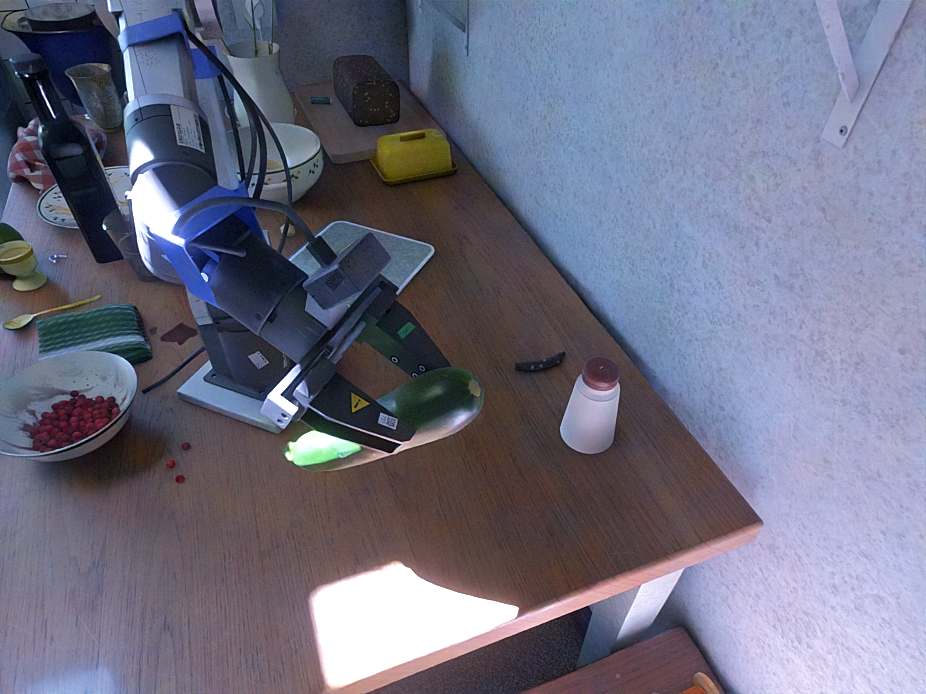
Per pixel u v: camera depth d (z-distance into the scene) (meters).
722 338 0.656
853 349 0.508
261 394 0.721
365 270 0.384
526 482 0.659
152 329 0.829
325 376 0.417
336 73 1.294
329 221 1.035
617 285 0.831
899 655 0.540
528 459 0.681
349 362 0.789
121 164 1.168
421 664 0.542
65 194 0.855
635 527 0.622
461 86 1.210
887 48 0.424
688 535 0.616
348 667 0.521
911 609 0.517
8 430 0.659
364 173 1.161
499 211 1.067
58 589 0.568
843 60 0.428
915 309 0.451
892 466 0.500
